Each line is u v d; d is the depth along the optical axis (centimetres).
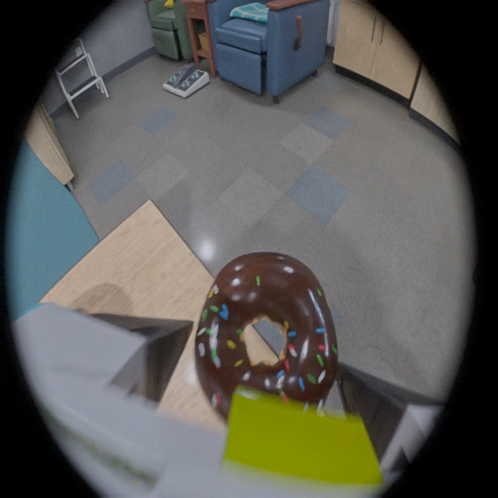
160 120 183.6
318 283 11.9
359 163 137.4
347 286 99.8
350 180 130.8
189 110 186.3
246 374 10.8
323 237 113.4
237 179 139.2
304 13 140.7
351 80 193.4
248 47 154.6
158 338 8.0
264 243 114.8
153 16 230.8
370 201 122.0
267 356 19.5
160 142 167.2
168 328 9.6
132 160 160.2
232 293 11.6
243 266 12.1
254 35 150.3
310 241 112.9
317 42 168.8
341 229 114.7
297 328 11.2
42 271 49.5
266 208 125.9
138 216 28.9
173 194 138.1
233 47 165.8
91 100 229.7
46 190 43.7
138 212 29.3
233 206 128.8
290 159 143.8
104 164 162.5
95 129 192.6
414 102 145.9
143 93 215.7
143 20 237.9
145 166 154.7
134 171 153.5
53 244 49.3
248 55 157.6
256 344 20.1
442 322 86.5
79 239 53.2
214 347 11.0
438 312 88.9
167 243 26.4
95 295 23.9
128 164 158.4
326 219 118.6
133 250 26.3
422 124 155.1
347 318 93.1
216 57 184.8
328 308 11.6
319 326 10.9
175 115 184.7
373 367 82.7
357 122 159.3
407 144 144.4
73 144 185.8
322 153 144.4
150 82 227.8
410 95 156.9
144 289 23.7
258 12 163.5
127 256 26.0
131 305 23.0
